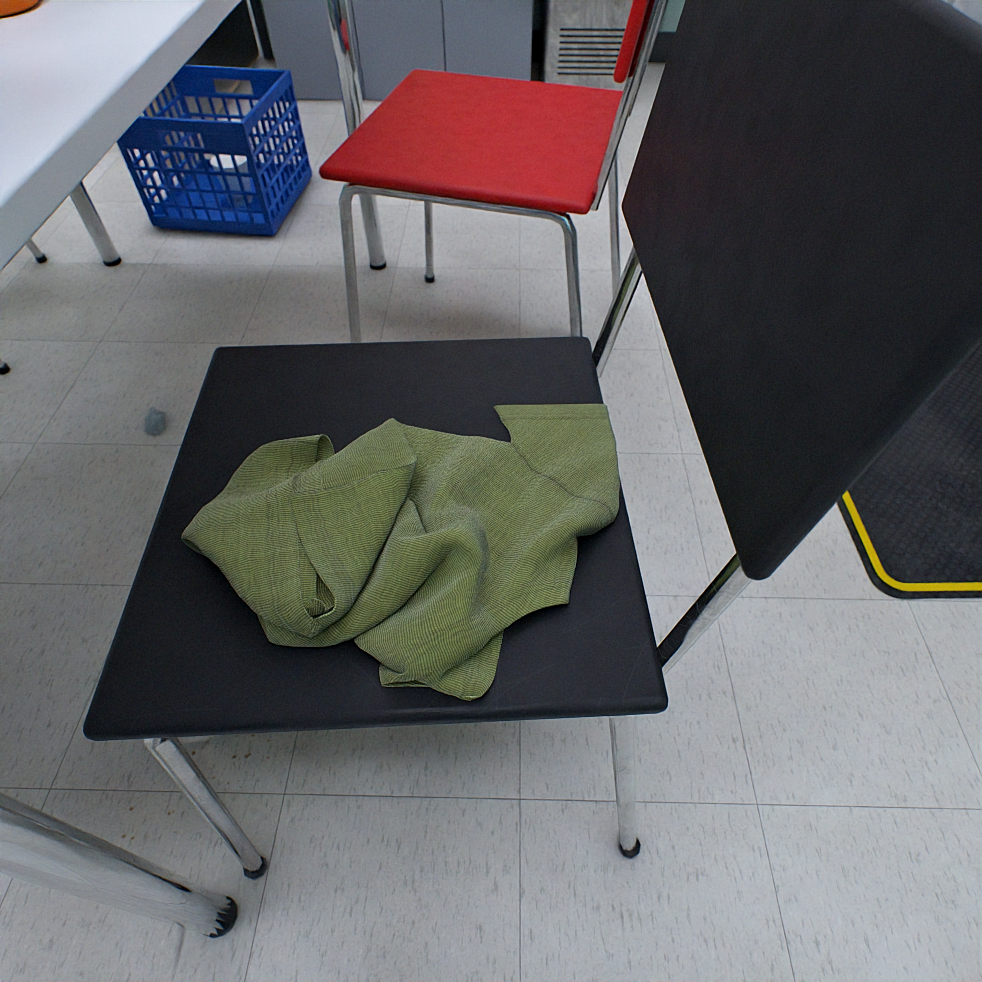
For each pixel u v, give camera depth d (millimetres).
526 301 1523
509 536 539
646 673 470
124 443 1233
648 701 458
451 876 786
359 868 791
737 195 378
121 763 867
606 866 794
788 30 336
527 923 757
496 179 941
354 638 478
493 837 813
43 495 1153
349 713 452
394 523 522
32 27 487
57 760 869
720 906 768
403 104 1108
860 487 1158
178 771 531
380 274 1591
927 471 1182
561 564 514
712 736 892
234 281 1570
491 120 1069
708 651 971
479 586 493
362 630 470
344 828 819
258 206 1760
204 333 1443
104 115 406
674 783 854
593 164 971
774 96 345
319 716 450
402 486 525
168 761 513
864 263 269
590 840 811
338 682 465
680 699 925
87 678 941
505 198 922
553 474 573
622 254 1651
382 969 729
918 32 247
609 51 2144
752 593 1034
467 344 704
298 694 459
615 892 776
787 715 911
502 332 1449
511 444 603
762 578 343
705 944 745
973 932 753
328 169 963
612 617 498
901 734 895
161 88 472
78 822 822
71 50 457
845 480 282
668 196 480
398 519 520
